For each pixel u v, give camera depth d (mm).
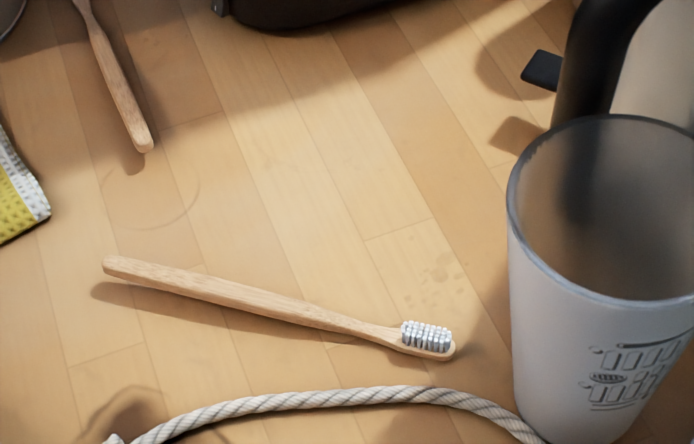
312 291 518
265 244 538
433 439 464
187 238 543
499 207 544
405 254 529
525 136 574
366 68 615
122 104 584
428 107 592
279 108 599
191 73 621
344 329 495
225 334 505
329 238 538
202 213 553
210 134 589
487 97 595
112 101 611
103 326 512
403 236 536
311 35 636
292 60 623
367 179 561
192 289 503
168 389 487
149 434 463
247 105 602
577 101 389
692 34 410
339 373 488
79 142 591
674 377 476
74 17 661
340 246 534
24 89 622
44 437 475
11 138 597
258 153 578
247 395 483
